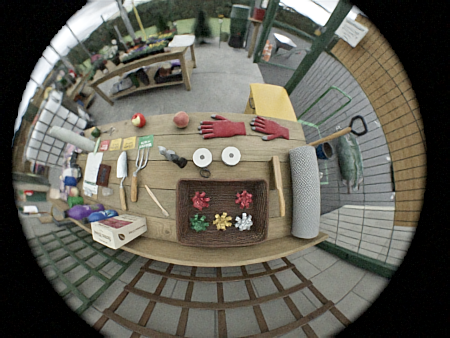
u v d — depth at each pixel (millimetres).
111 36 930
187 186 448
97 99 1558
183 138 510
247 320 156
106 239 201
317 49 411
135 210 422
